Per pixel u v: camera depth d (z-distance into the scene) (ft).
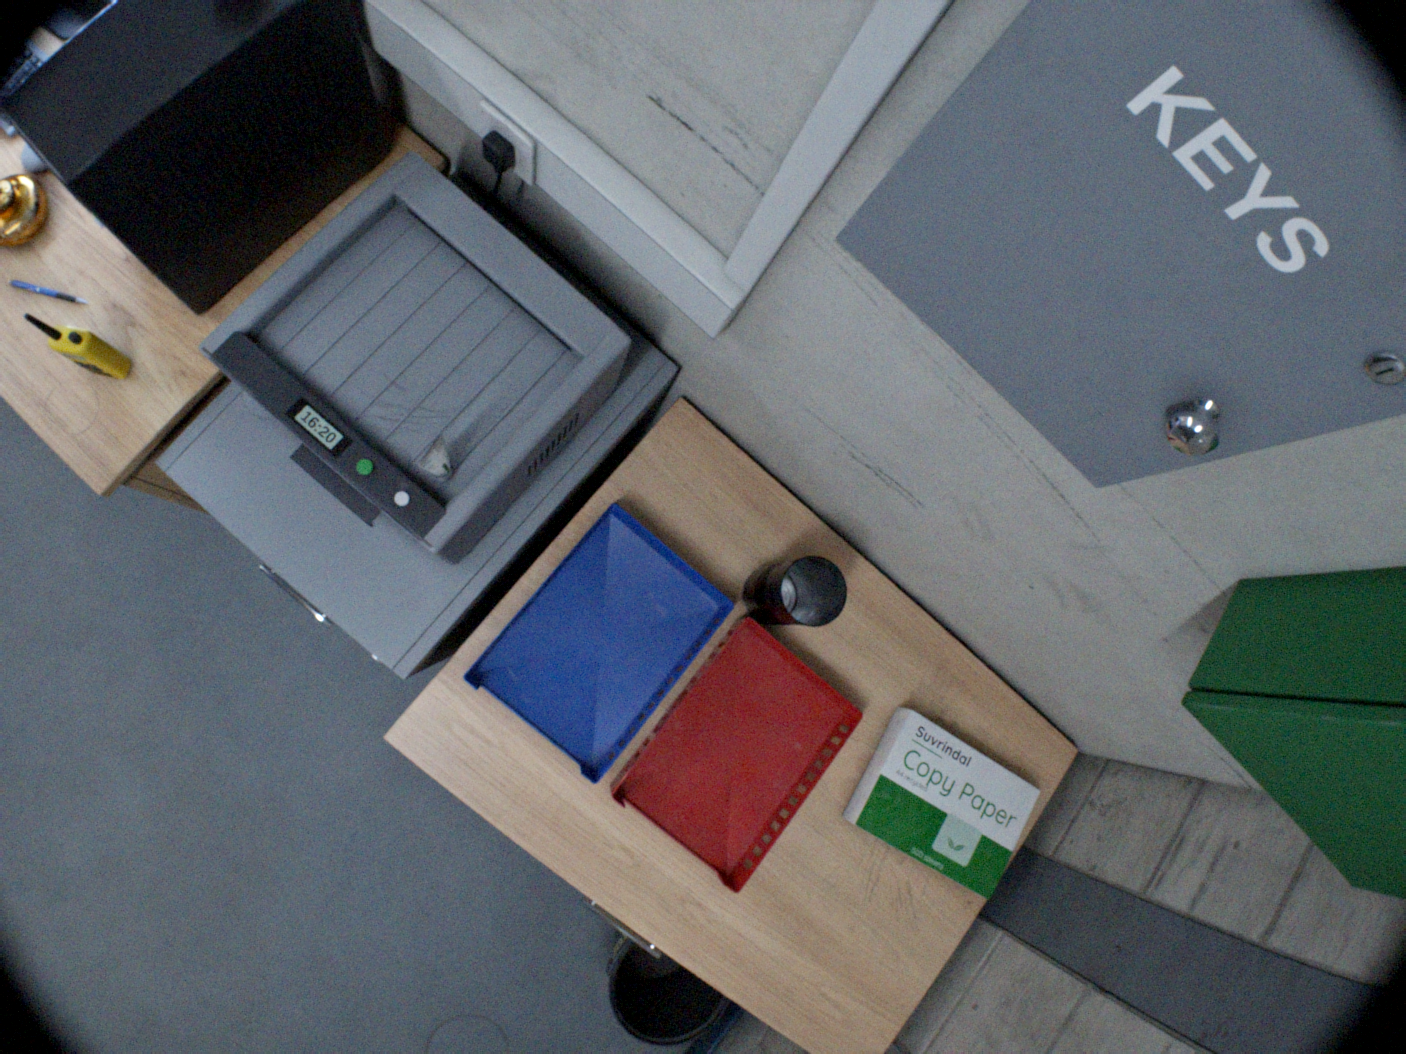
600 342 2.900
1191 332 1.323
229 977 4.811
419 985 5.119
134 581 5.008
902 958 3.907
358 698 5.288
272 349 2.692
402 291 2.834
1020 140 1.251
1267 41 0.843
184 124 2.260
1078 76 1.083
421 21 2.557
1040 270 1.460
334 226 2.705
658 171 2.561
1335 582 1.859
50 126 2.009
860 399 2.911
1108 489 2.329
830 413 3.163
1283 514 1.874
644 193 2.672
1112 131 1.120
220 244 2.885
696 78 2.060
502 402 2.872
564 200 2.866
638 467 3.907
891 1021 3.848
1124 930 3.326
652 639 3.798
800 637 3.999
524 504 3.455
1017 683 4.267
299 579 3.184
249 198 2.827
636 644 3.775
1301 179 0.961
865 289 2.351
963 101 1.263
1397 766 1.540
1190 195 1.113
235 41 2.187
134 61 2.098
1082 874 3.797
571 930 5.424
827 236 2.265
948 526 3.281
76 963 4.536
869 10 1.534
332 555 3.230
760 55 1.841
